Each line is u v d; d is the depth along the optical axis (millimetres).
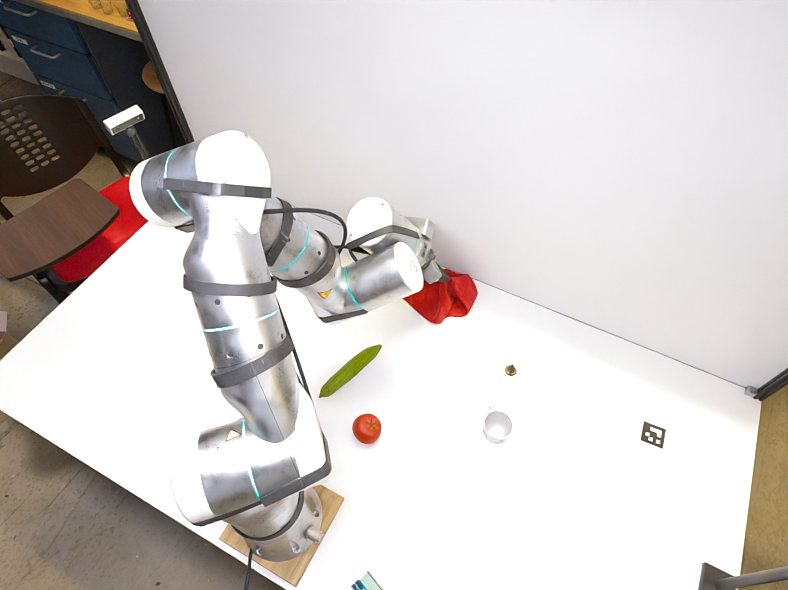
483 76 923
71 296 1353
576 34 795
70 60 2209
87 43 2098
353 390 1208
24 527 1740
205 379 1222
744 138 795
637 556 1014
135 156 2592
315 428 708
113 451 1124
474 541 1027
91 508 1775
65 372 1230
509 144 1008
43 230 1534
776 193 836
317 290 903
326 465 703
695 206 921
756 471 1857
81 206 1589
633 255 1073
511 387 1214
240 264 648
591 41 793
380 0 906
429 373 1233
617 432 1154
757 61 711
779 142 776
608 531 1039
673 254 1023
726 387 1217
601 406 1189
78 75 2269
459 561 1007
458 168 1118
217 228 640
